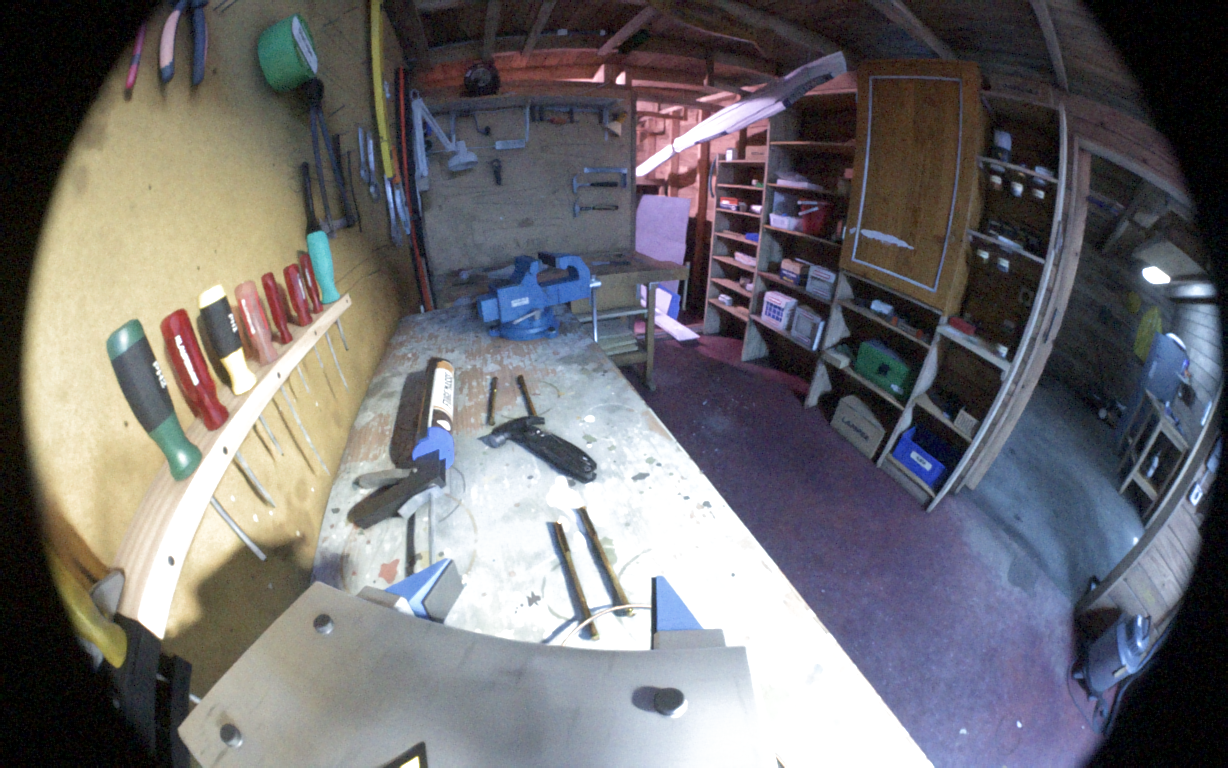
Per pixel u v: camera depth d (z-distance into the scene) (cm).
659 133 362.7
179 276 12.2
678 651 6.1
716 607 26.9
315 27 21.5
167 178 7.9
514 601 27.3
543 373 62.3
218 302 14.1
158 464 9.2
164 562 5.4
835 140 163.6
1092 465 116.9
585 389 57.8
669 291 341.4
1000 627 67.8
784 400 223.7
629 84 191.3
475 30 104.3
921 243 115.0
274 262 28.3
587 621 25.1
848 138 154.2
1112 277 128.0
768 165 190.5
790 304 215.2
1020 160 65.8
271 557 20.1
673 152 278.0
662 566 30.9
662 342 299.4
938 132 84.8
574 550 32.5
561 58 167.9
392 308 83.3
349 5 28.4
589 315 199.5
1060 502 105.8
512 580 29.2
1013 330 95.4
